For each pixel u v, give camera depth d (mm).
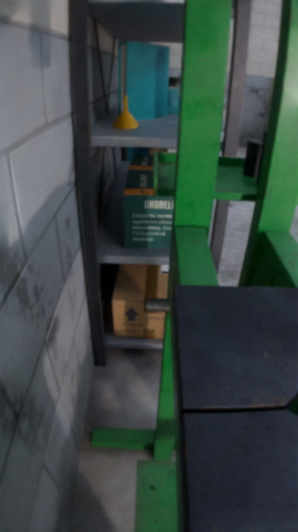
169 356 689
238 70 715
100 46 1112
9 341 492
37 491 578
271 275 468
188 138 431
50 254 712
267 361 253
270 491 164
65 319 859
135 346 1339
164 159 656
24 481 511
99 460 1012
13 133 463
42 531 573
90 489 921
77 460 983
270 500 159
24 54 456
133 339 1351
